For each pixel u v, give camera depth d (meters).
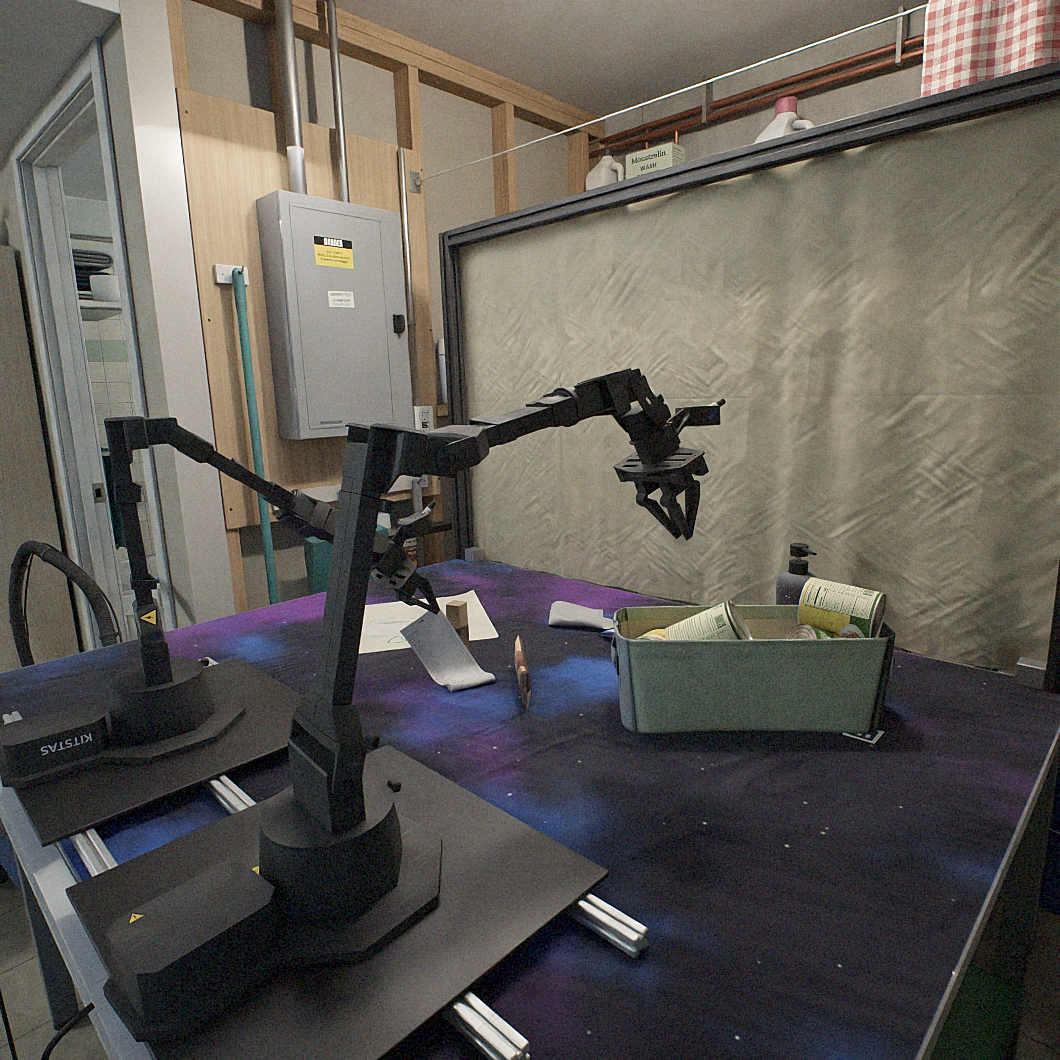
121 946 0.526
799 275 1.292
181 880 0.678
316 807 0.633
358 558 0.623
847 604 0.968
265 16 1.725
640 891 0.682
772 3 1.884
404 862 0.683
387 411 1.943
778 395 1.366
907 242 1.154
